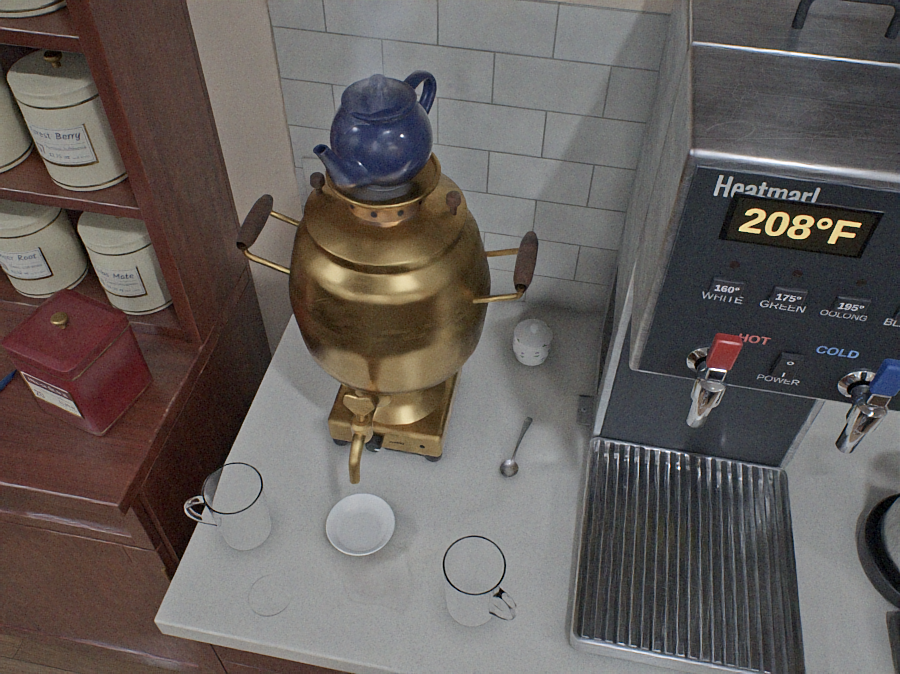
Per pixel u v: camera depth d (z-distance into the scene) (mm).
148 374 1211
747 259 645
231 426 1454
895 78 657
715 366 683
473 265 913
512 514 1083
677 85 728
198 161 1169
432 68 1059
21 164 1145
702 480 1083
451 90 1078
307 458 1135
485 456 1143
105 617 1564
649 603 968
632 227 982
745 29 707
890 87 648
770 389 753
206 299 1268
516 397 1214
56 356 1062
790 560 1012
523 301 1347
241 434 1160
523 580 1021
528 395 1217
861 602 1010
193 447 1305
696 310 697
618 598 1001
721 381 697
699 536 1060
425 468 1128
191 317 1233
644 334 735
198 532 1057
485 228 1245
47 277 1279
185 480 1294
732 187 598
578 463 1138
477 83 1062
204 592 1003
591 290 1298
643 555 1040
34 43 920
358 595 1004
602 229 1202
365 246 851
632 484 1077
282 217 1000
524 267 902
